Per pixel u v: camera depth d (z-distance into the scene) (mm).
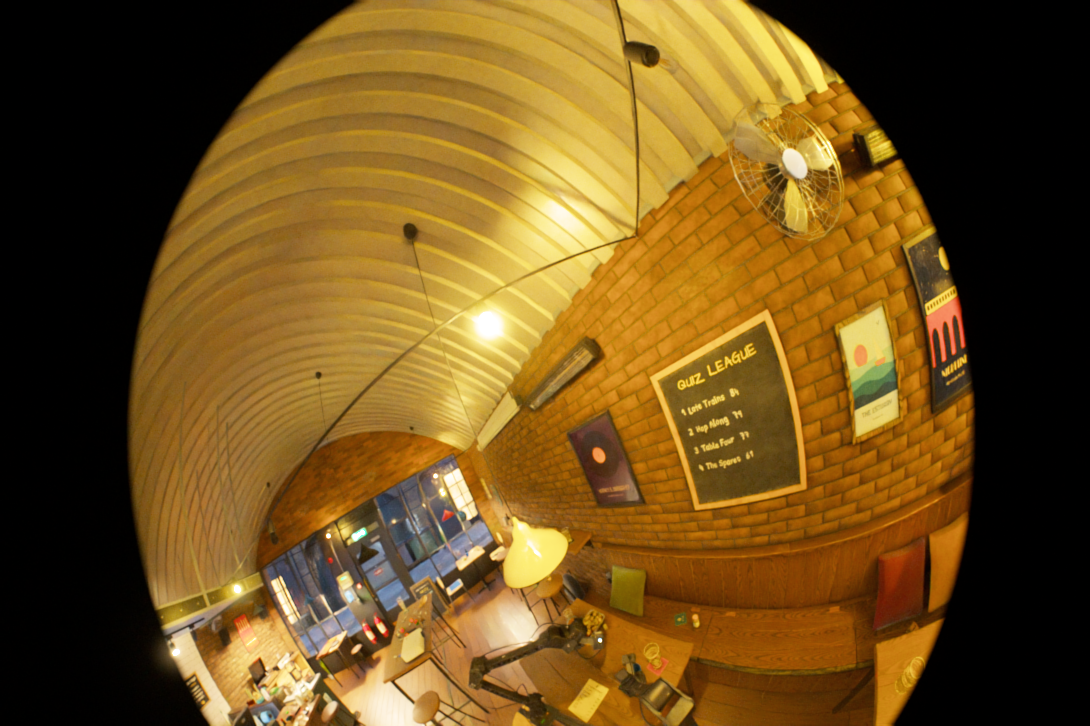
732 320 567
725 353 635
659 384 934
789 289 320
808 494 429
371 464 3275
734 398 663
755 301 461
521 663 1020
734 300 528
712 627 770
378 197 477
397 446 3705
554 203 676
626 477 1308
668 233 604
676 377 852
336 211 374
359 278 872
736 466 728
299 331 848
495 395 2261
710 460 834
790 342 394
